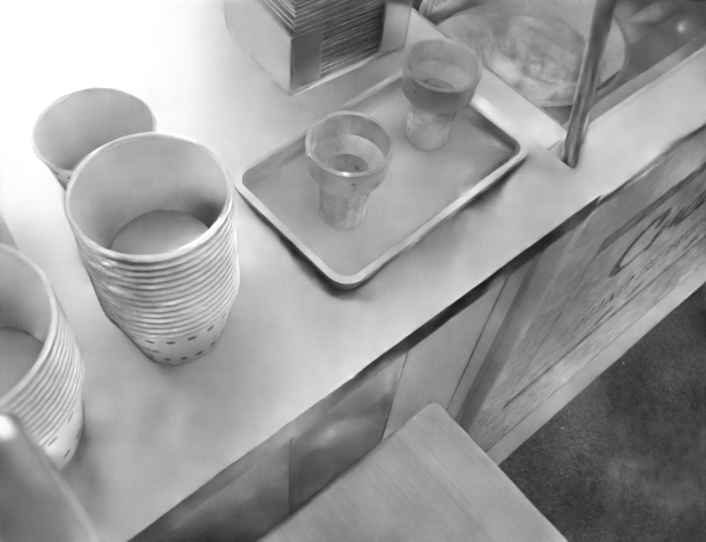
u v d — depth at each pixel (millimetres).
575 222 596
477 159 594
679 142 657
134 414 459
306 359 488
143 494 432
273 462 570
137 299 391
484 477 553
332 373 484
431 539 525
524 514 540
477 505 541
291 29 585
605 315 1110
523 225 564
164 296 390
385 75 649
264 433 457
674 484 1390
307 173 574
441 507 539
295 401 471
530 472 1385
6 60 628
